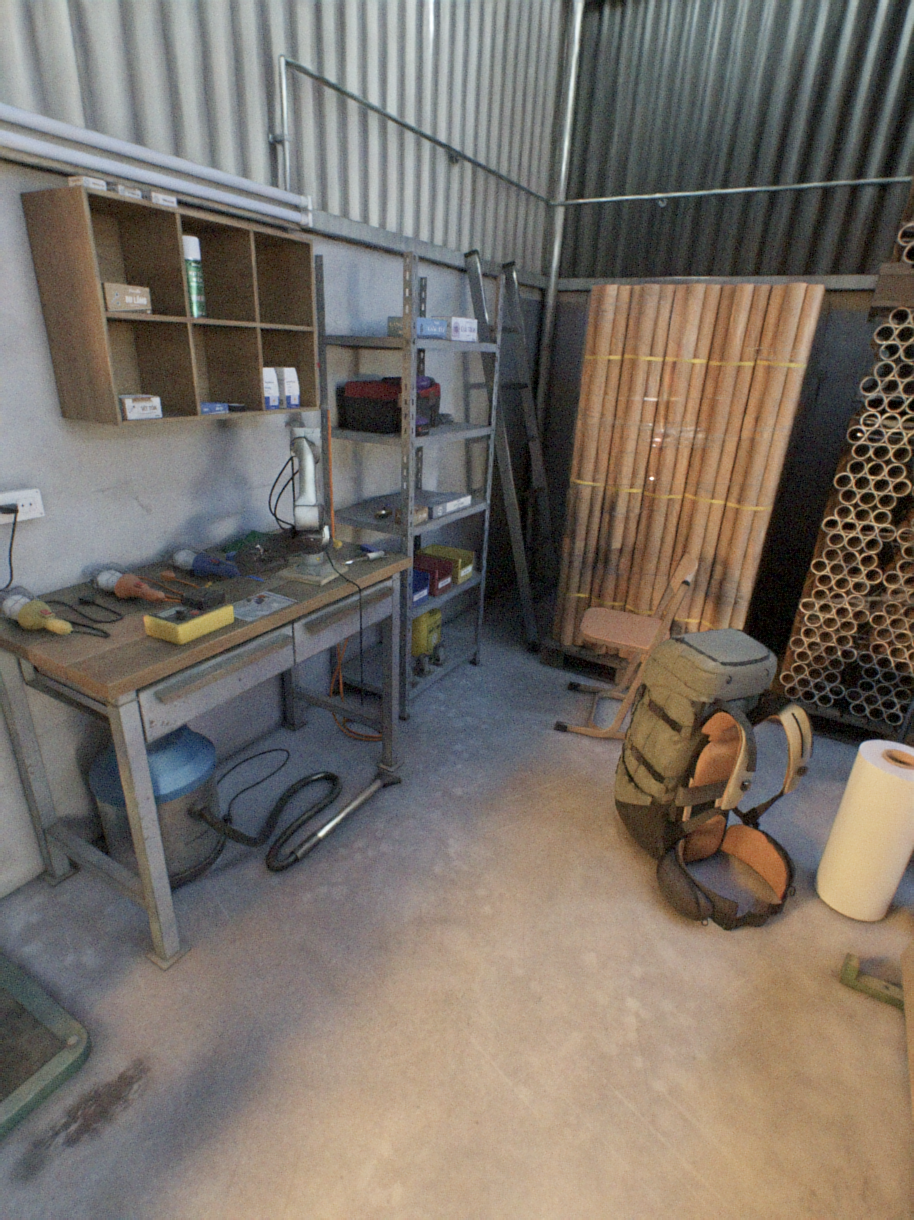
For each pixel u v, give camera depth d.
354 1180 1.237
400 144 2.506
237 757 2.471
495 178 3.141
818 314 2.427
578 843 2.117
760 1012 1.593
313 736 2.626
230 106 1.856
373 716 2.437
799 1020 1.578
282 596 1.769
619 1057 1.476
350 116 2.276
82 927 1.736
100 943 1.692
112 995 1.561
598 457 2.887
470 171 2.952
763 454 2.519
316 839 2.035
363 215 2.422
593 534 3.016
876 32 2.835
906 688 2.590
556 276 3.773
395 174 2.524
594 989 1.632
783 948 1.771
